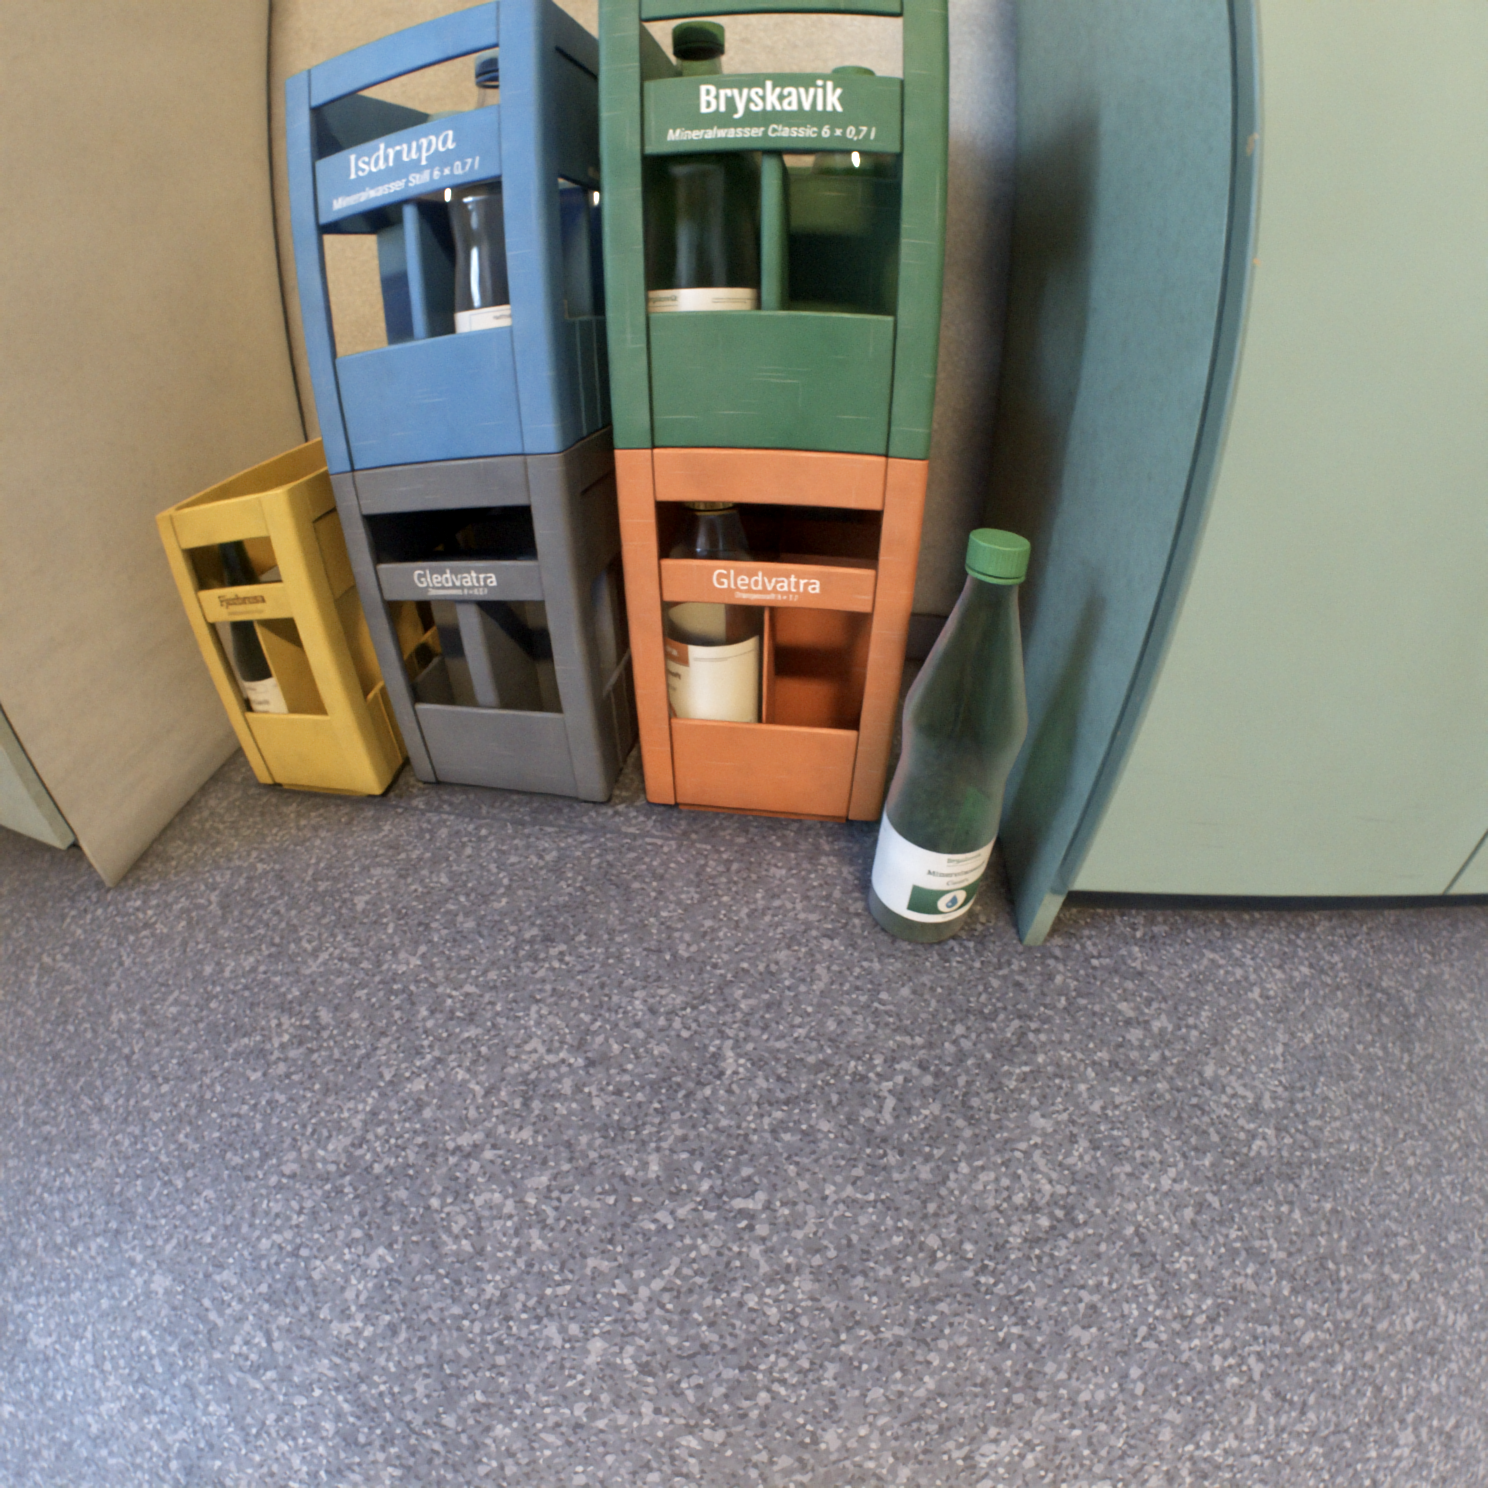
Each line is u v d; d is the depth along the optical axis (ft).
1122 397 1.038
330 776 1.916
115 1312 0.663
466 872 1.740
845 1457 0.682
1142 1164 1.052
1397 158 0.370
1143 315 0.899
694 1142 1.173
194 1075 1.163
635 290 1.102
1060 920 1.586
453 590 1.560
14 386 0.953
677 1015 1.409
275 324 1.937
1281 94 0.391
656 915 1.635
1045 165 1.220
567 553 1.457
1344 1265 0.744
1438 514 0.679
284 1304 0.806
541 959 1.521
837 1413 0.748
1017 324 1.672
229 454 1.910
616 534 1.759
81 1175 0.877
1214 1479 0.495
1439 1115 0.924
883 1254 0.980
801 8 0.705
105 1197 0.859
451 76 1.426
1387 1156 0.899
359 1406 0.683
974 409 2.043
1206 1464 0.526
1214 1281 0.818
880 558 1.386
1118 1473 0.568
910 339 1.098
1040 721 1.558
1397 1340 0.555
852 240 1.219
